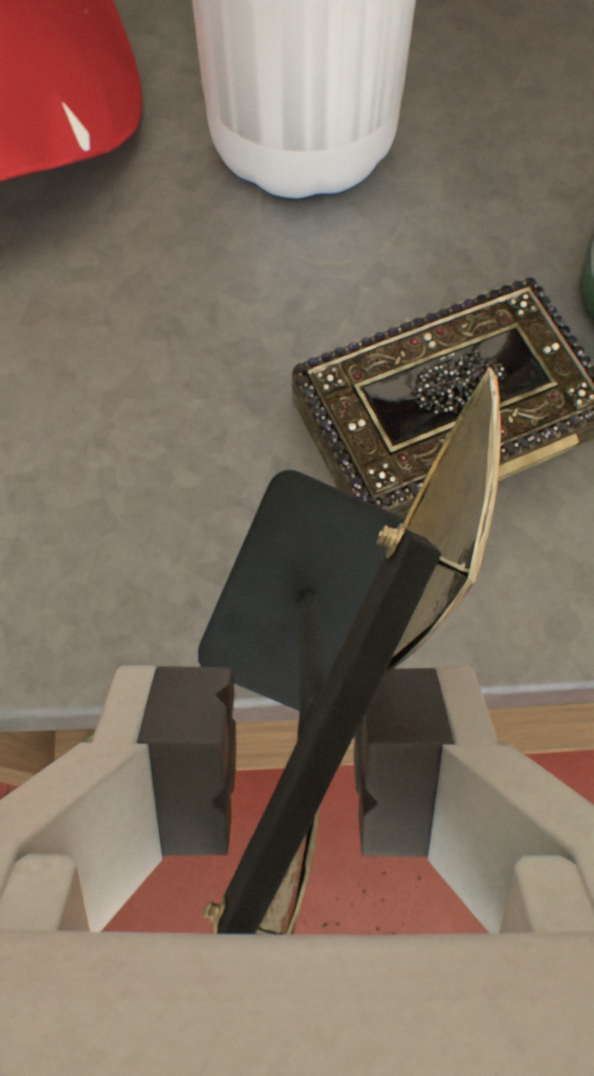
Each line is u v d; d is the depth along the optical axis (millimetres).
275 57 222
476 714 90
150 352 261
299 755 84
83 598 233
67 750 788
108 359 260
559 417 234
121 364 259
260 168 265
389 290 268
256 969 52
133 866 89
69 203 282
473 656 227
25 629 230
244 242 275
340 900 944
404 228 277
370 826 92
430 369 235
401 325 243
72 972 52
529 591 233
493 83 301
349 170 266
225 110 251
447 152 289
